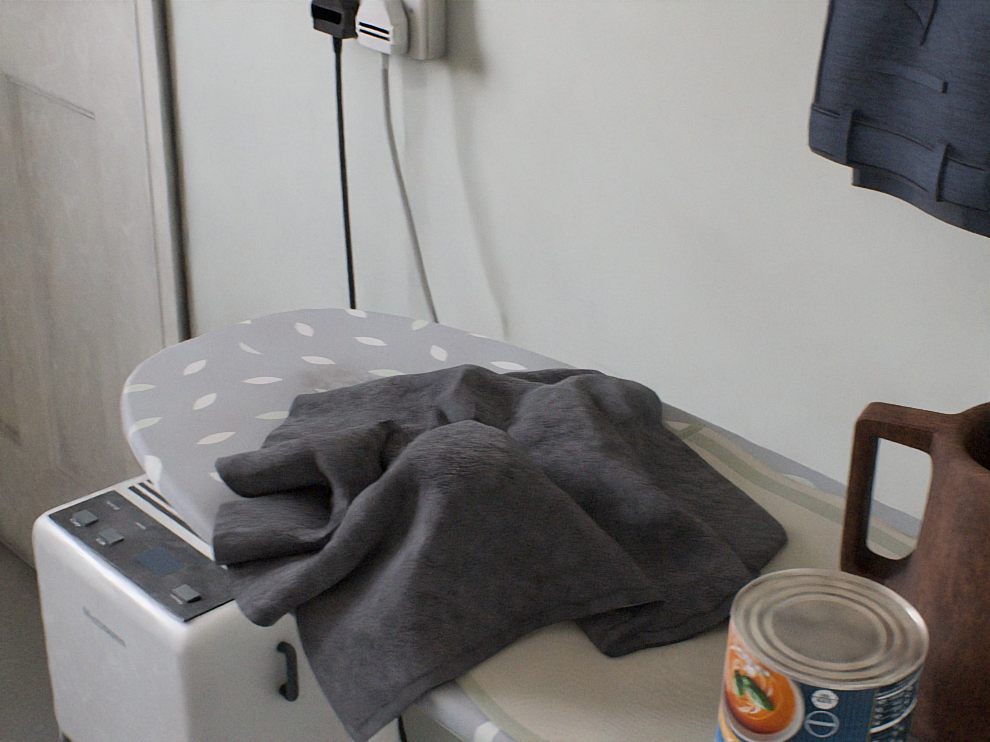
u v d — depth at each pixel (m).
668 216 1.364
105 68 1.971
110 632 1.703
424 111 1.555
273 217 1.797
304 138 1.711
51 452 2.418
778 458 1.123
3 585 2.547
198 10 1.786
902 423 0.803
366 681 0.915
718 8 1.261
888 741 0.740
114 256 2.093
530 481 0.935
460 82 1.506
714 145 1.305
